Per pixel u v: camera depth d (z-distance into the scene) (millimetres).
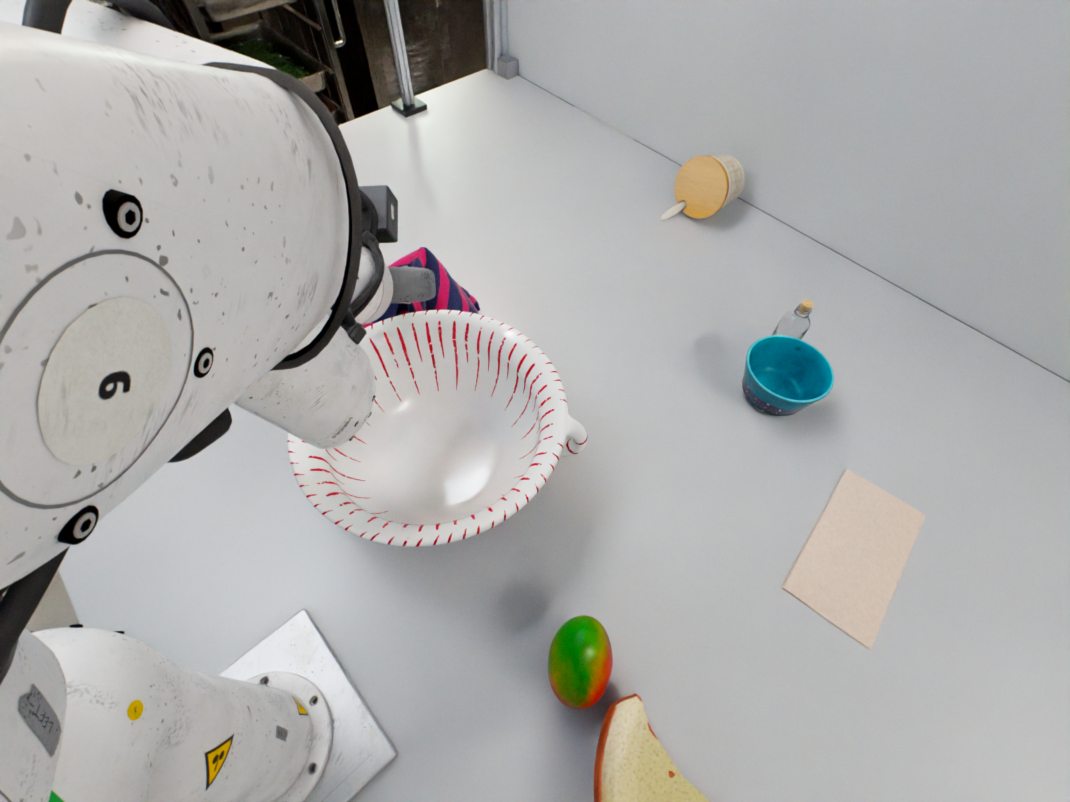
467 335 630
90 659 256
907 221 802
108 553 590
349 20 1836
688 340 790
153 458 98
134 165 76
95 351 71
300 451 521
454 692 521
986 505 648
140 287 78
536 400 593
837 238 898
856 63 738
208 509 622
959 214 747
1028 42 604
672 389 737
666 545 610
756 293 850
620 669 536
